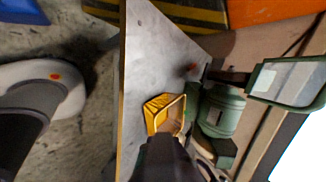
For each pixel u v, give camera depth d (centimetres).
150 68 22.3
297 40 41.4
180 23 57.7
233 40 57.6
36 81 44.8
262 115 50.3
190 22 54.9
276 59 18.9
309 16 39.4
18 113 25.3
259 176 52.3
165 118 34.6
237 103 28.6
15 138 20.2
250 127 54.2
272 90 47.3
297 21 41.4
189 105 38.8
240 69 55.8
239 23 49.7
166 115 34.7
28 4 39.3
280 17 42.1
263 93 49.5
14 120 23.1
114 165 87.9
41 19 46.9
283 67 44.5
